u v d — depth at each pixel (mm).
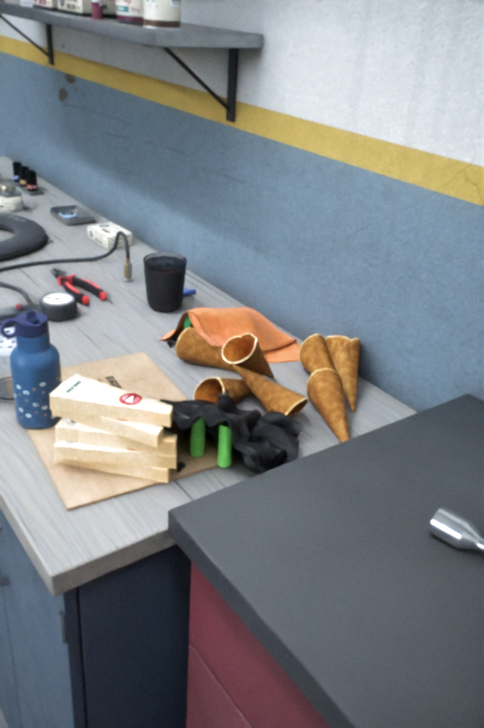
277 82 1247
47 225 1887
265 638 657
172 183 1632
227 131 1405
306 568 713
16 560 1027
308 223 1267
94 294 1483
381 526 776
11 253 1638
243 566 710
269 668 708
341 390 1111
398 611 671
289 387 1195
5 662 1331
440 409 1004
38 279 1552
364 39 1062
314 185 1230
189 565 958
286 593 682
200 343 1221
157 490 933
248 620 677
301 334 1361
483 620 668
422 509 805
